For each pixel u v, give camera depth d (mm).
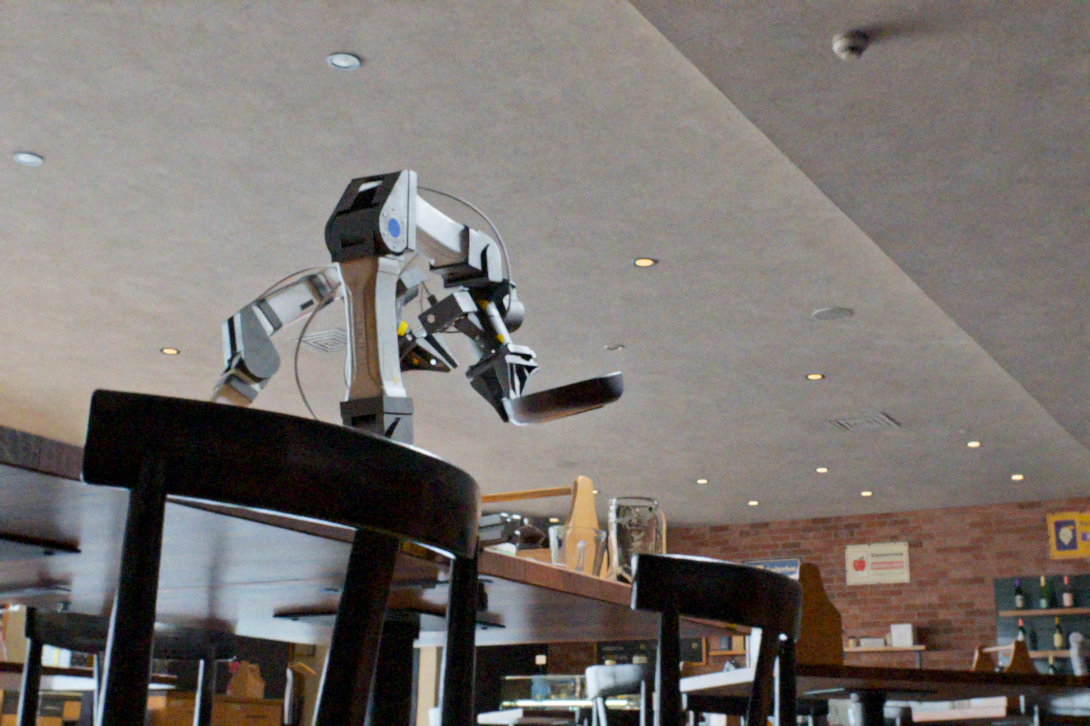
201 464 1011
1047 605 12396
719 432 10598
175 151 5944
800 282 7345
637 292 7555
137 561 972
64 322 8301
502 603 1918
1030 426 10206
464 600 1291
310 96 5428
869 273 7191
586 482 2389
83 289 7712
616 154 5875
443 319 1898
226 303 7891
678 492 12890
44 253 7177
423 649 13532
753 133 5654
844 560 13712
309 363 9030
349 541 1436
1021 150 4813
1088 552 12523
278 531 1369
